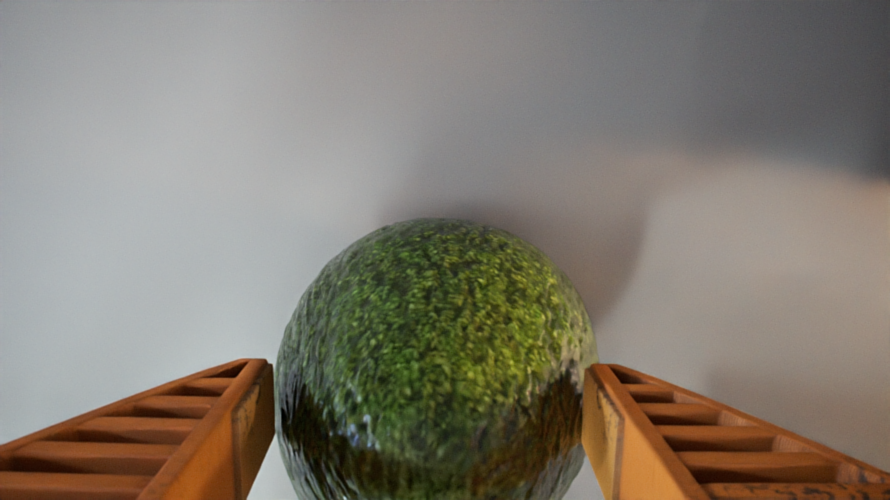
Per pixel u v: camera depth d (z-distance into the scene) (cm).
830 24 18.9
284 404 12.8
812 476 9.0
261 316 20.0
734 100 19.1
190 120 19.4
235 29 19.1
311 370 12.1
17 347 20.2
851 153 19.2
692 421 10.7
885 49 18.9
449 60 19.1
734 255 19.6
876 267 19.6
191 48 19.2
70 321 20.1
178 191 19.6
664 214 19.5
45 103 19.4
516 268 13.6
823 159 19.3
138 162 19.5
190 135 19.4
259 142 19.4
